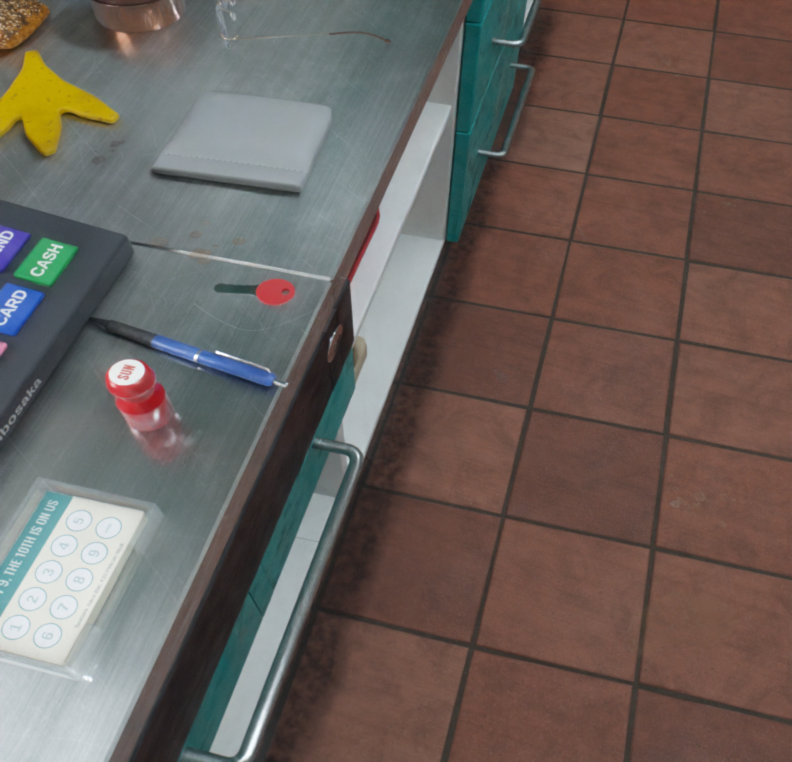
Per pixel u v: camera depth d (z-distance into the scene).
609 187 1.896
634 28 2.292
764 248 1.781
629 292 1.702
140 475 0.538
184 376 0.586
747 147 1.985
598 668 1.247
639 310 1.673
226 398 0.575
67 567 0.486
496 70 1.548
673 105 2.083
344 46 0.834
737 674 1.243
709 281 1.724
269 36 0.843
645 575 1.335
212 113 0.747
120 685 0.459
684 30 2.287
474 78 1.301
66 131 0.749
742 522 1.393
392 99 0.782
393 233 1.163
